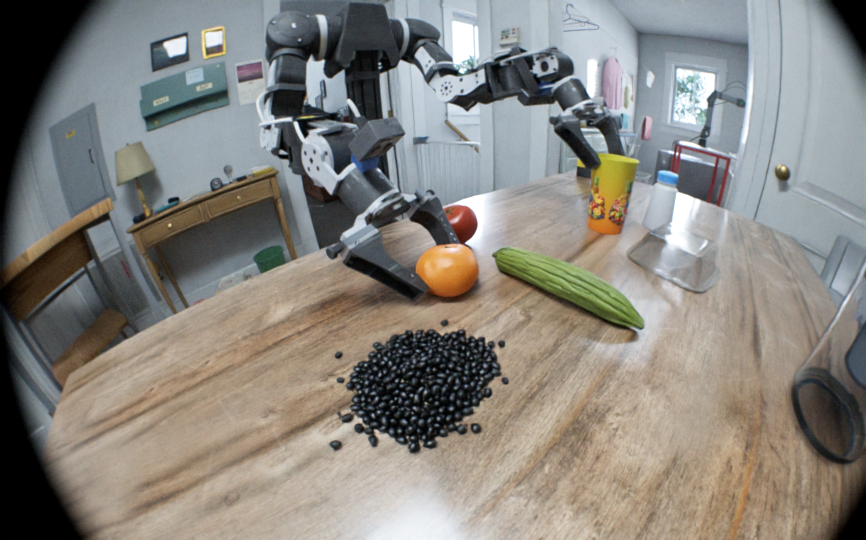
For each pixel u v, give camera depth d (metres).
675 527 0.092
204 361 0.212
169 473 0.108
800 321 0.201
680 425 0.149
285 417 0.174
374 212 0.274
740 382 0.164
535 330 0.252
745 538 0.065
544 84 0.419
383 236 0.451
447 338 0.242
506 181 1.756
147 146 0.927
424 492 0.135
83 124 0.513
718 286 0.287
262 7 1.029
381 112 0.554
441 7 1.841
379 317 0.277
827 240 0.495
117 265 0.968
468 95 0.479
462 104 0.534
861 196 0.312
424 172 2.486
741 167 0.735
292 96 0.390
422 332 0.248
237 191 1.254
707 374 0.181
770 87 0.489
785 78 0.425
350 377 0.208
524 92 0.430
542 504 0.124
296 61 0.369
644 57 2.861
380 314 0.281
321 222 2.860
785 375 0.151
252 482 0.125
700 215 0.533
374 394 0.186
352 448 0.158
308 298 0.308
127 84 0.657
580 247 0.392
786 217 0.635
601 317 0.260
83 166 0.609
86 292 0.800
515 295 0.300
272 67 0.354
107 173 0.766
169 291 1.310
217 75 1.067
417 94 2.101
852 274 0.277
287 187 1.716
